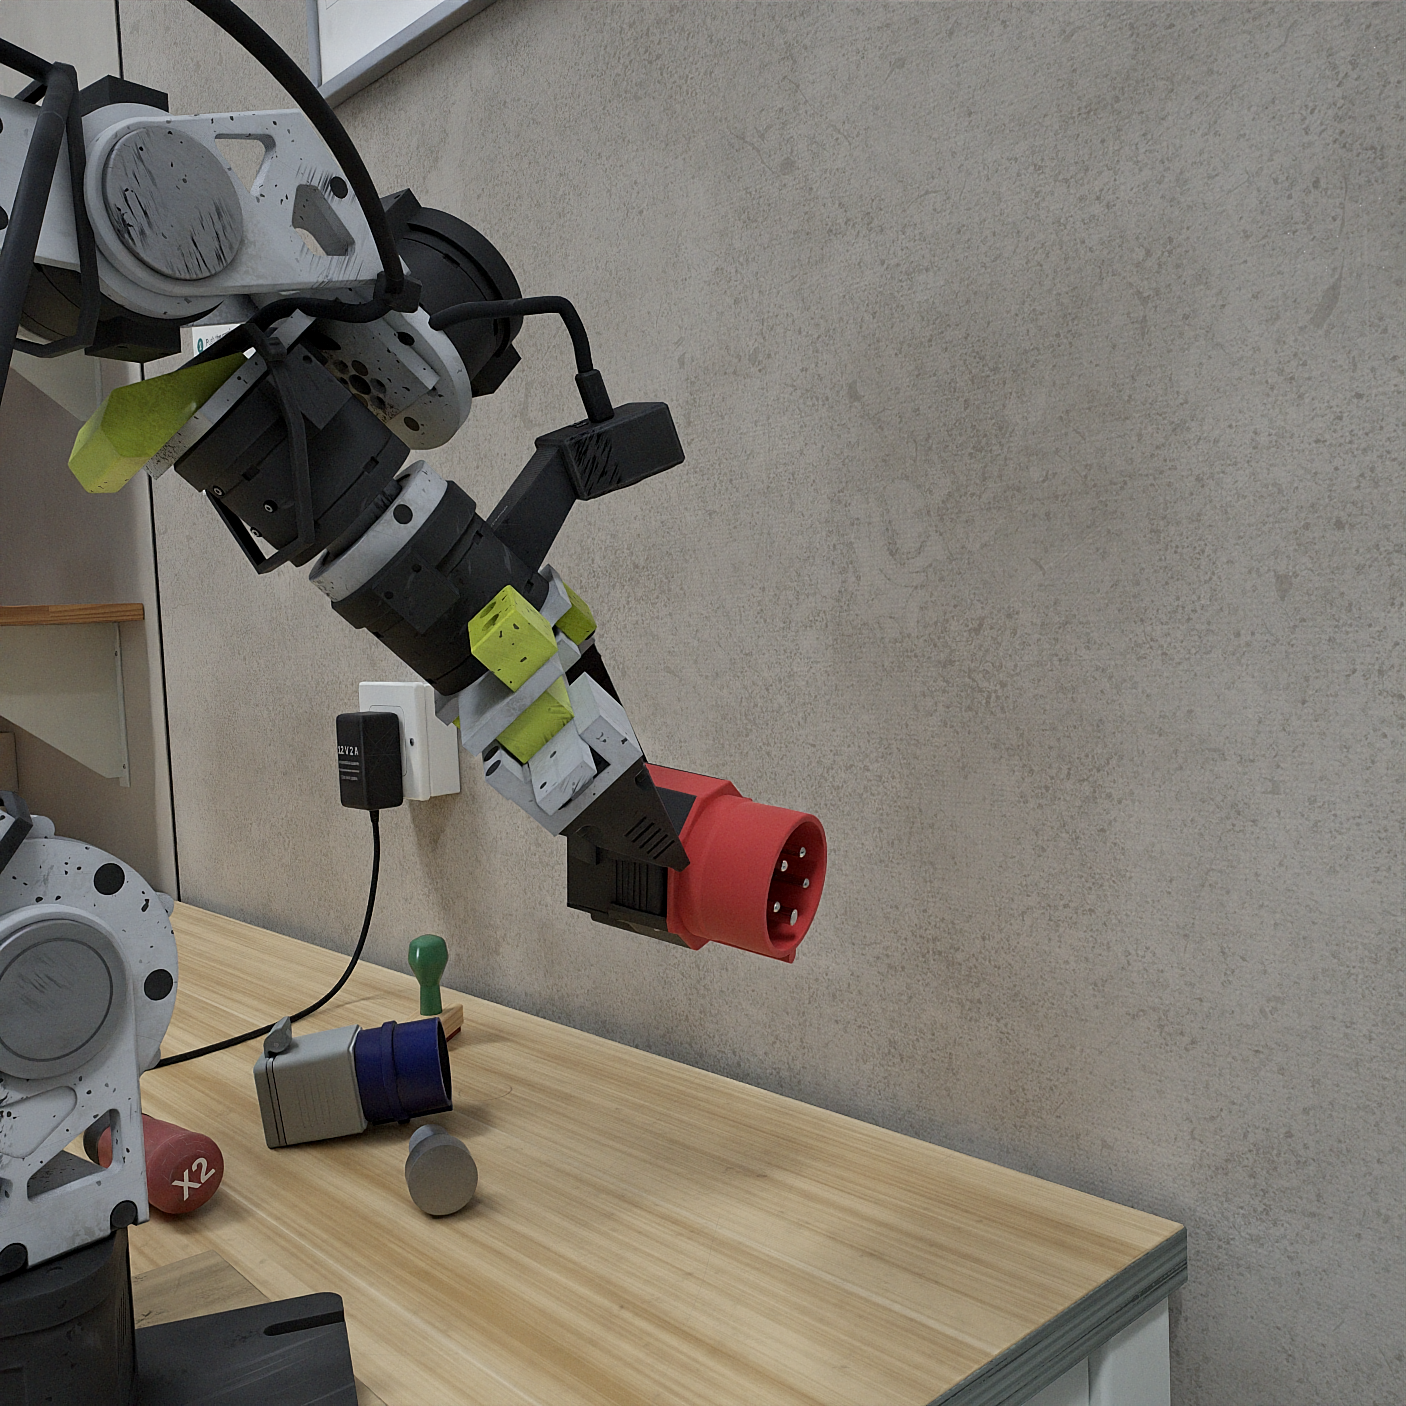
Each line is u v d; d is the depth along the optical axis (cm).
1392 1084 49.9
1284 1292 53.6
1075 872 59.3
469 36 88.3
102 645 143.9
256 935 116.1
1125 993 57.9
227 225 38.7
